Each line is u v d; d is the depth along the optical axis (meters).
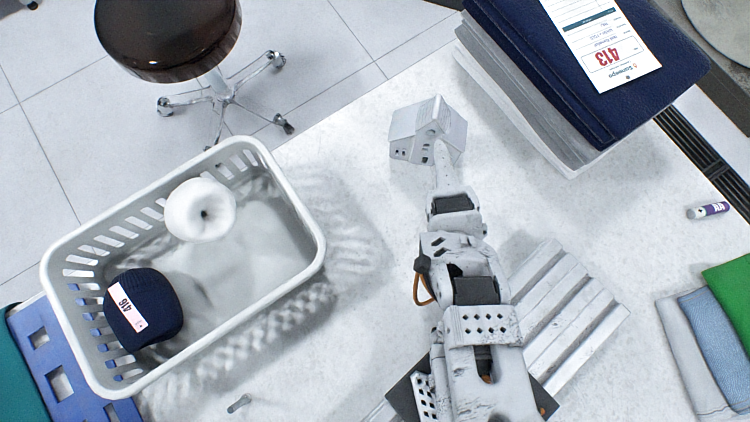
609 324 0.467
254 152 0.496
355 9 1.650
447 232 0.358
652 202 0.544
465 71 0.593
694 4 1.435
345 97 1.555
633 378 0.491
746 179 1.466
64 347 0.491
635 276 0.520
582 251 0.528
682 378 0.491
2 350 0.486
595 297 0.476
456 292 0.306
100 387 0.409
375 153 0.563
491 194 0.548
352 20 1.637
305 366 0.497
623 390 0.488
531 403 0.261
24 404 0.473
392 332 0.506
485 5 0.467
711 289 0.502
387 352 0.500
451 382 0.279
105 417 0.472
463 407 0.261
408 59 1.593
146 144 1.513
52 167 1.493
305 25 1.633
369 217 0.541
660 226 0.536
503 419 0.268
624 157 0.559
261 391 0.490
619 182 0.551
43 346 0.492
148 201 0.471
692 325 0.488
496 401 0.262
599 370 0.493
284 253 0.526
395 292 0.517
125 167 1.492
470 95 0.583
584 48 0.436
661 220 0.538
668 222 0.537
